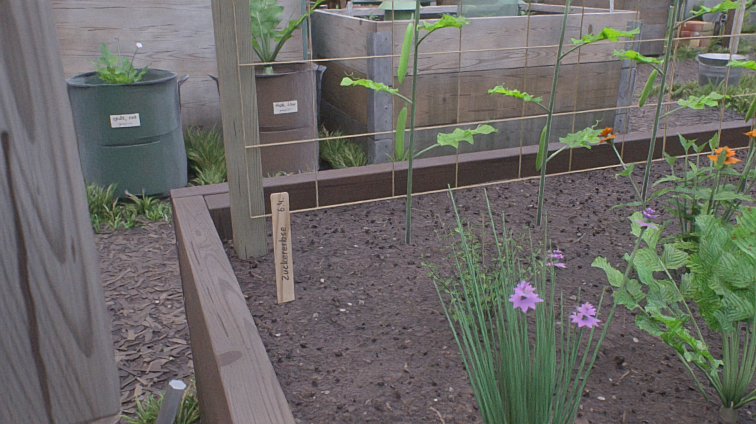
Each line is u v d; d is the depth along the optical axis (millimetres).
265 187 978
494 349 415
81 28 2349
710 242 512
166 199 2247
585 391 568
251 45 760
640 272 531
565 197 1067
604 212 1000
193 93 2573
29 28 169
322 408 549
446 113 2436
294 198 1002
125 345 1378
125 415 1160
